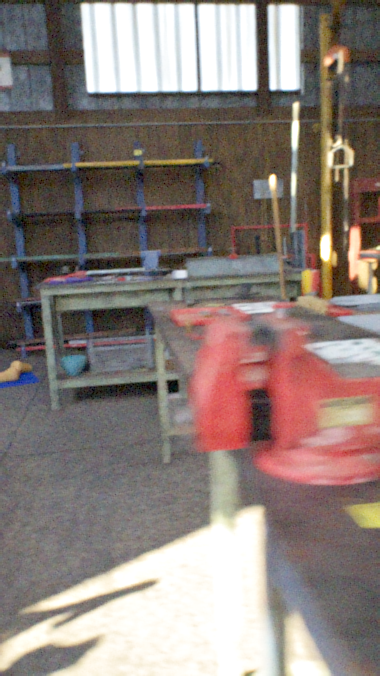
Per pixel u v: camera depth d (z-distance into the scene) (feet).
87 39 19.719
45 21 19.431
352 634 1.455
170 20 19.998
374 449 2.461
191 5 20.010
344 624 1.493
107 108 20.209
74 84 19.969
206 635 5.456
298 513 2.088
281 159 20.799
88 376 13.013
